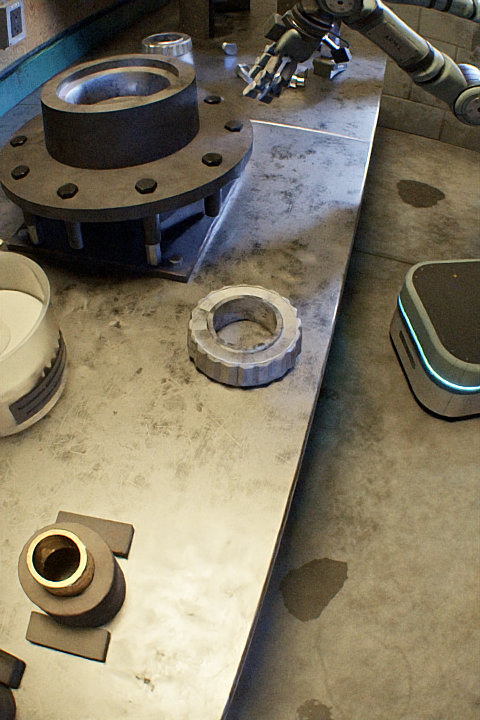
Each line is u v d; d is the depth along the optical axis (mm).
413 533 1396
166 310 643
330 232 736
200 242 700
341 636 1227
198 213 738
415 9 2127
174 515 489
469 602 1262
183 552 468
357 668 1171
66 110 560
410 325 1618
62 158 614
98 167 607
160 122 588
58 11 1013
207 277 677
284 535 1398
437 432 1591
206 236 708
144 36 1265
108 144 585
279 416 556
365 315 1876
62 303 649
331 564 1348
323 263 697
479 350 1447
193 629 424
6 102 977
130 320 633
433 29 2185
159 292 661
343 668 1173
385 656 1187
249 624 428
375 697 1117
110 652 408
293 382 582
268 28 691
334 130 920
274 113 954
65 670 393
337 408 1643
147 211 587
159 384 578
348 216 760
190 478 513
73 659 401
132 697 383
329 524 1417
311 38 681
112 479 510
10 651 398
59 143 600
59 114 567
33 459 520
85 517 473
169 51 1129
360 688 1136
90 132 573
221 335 620
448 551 1359
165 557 464
